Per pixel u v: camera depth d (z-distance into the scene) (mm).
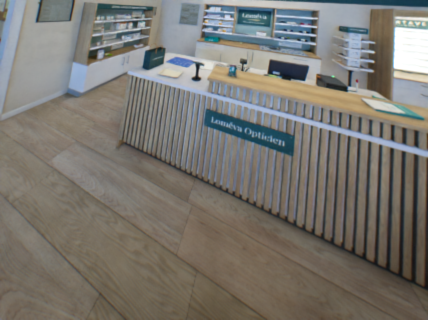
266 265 717
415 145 712
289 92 907
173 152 1083
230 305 613
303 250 771
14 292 608
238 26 3052
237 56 2595
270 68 1207
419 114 778
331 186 784
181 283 654
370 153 751
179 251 740
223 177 957
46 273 655
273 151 884
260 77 1091
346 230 747
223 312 598
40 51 1658
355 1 2490
